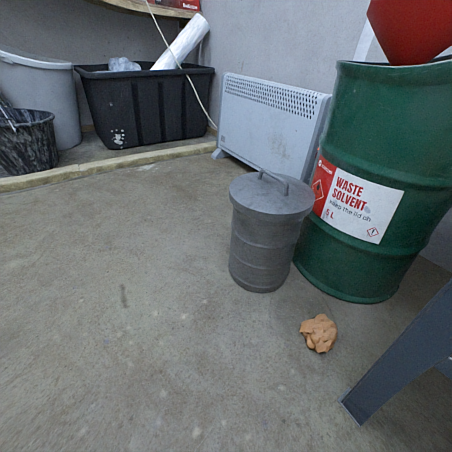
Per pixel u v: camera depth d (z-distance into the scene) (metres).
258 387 0.540
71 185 1.212
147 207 1.089
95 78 1.237
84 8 1.501
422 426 0.518
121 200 1.123
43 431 0.480
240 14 1.302
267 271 0.690
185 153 1.550
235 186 0.647
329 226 0.668
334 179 0.615
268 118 1.160
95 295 0.712
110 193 1.167
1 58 1.187
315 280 0.773
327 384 0.548
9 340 0.598
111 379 0.534
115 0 1.312
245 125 1.304
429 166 0.481
